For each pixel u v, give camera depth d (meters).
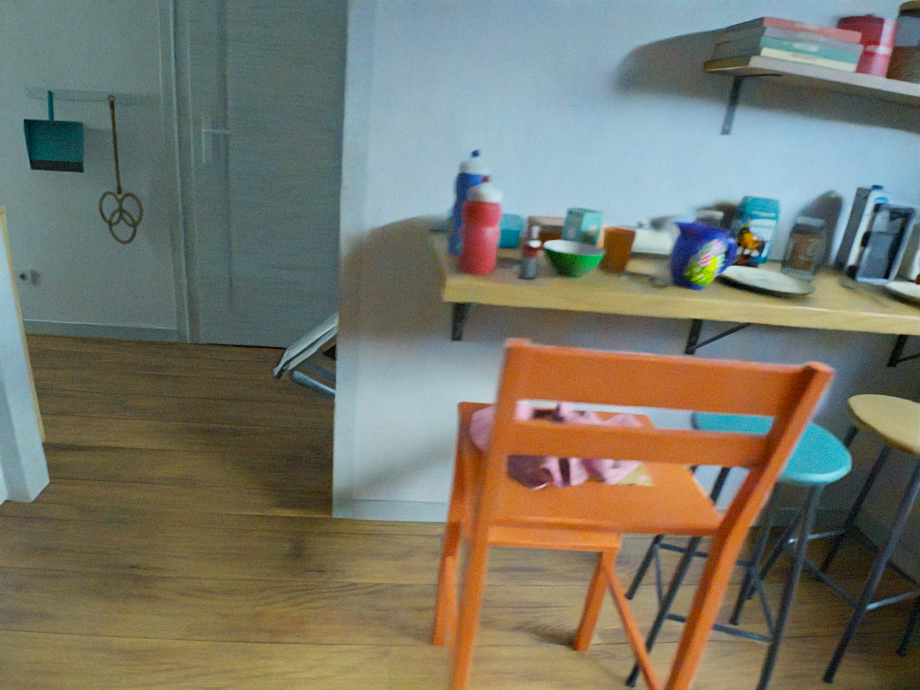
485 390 1.646
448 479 1.753
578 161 1.422
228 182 2.609
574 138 1.401
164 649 1.276
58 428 2.061
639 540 1.801
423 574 1.586
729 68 1.244
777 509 1.893
